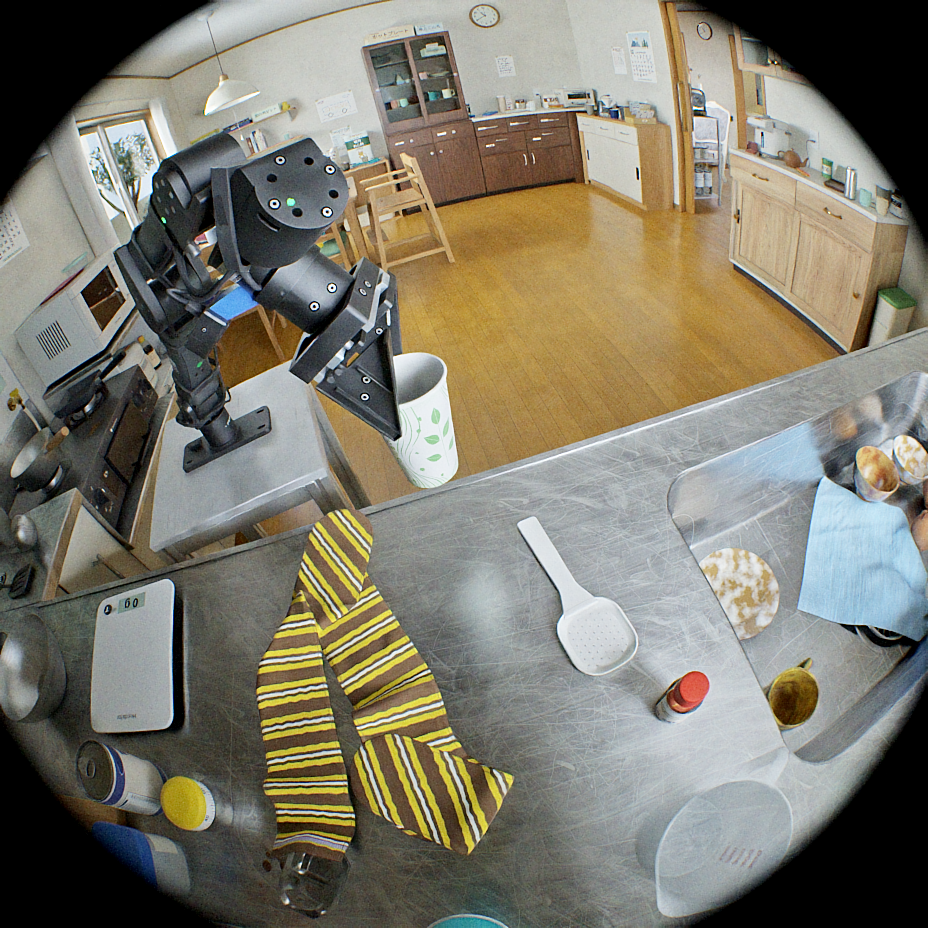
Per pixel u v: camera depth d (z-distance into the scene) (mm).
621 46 2592
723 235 2839
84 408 1115
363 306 308
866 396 544
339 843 303
